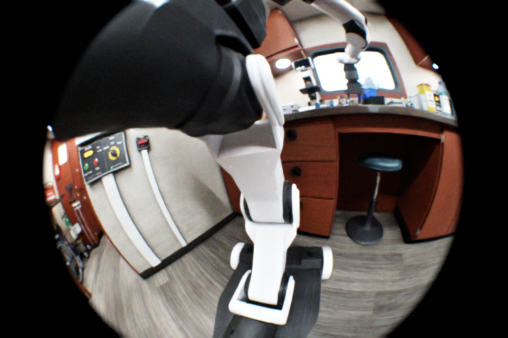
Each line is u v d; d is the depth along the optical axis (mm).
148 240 573
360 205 845
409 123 187
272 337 111
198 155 951
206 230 1006
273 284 280
